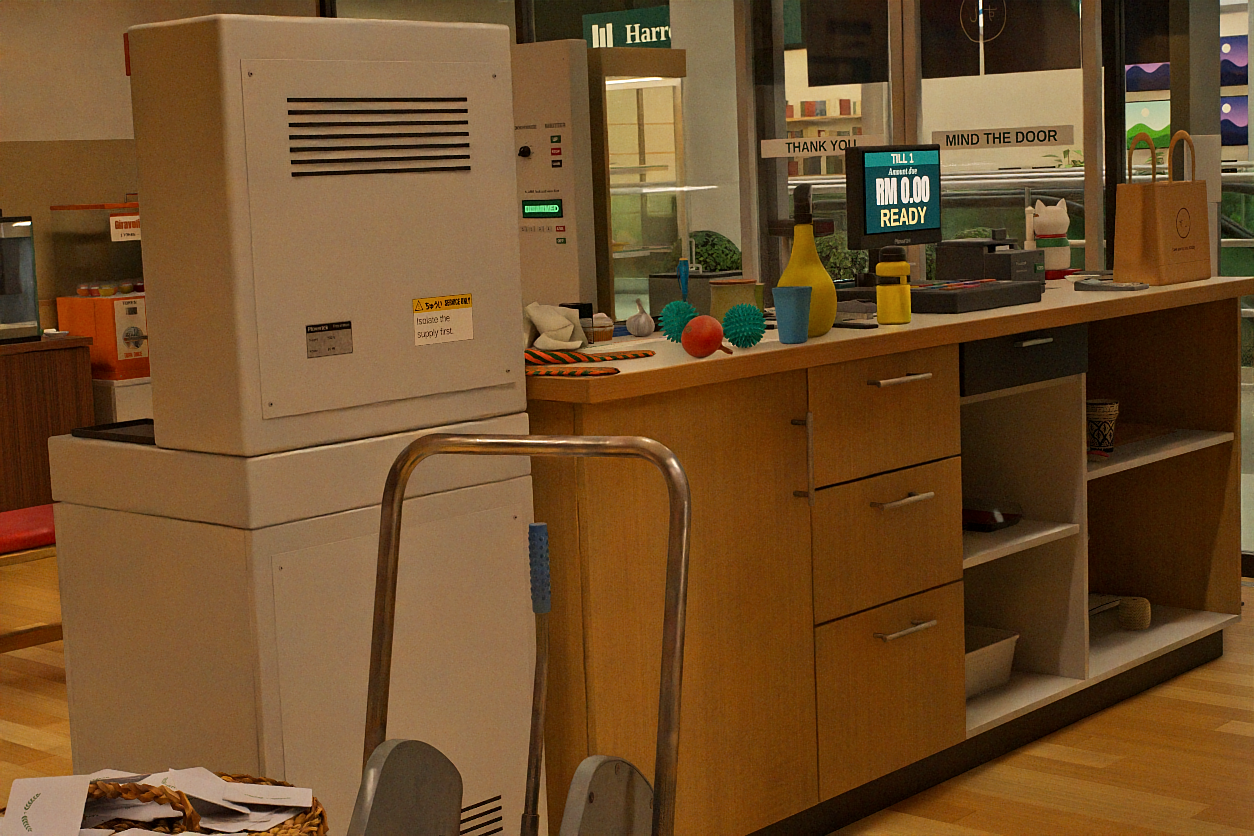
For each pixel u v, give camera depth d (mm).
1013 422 4499
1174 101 6053
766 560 3543
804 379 3597
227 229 2720
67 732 4765
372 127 2883
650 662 3325
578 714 3254
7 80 7391
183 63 2742
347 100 2845
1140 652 4681
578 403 3175
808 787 3672
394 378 2940
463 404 3048
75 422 7195
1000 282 4320
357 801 1910
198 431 2819
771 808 3592
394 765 1942
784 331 3585
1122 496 5189
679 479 1930
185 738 2930
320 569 2856
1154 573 5153
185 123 2755
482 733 3112
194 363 2806
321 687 2869
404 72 2923
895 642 3856
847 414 3700
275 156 2758
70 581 3088
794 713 3628
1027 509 4501
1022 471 4498
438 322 2998
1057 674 4500
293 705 2833
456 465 3044
